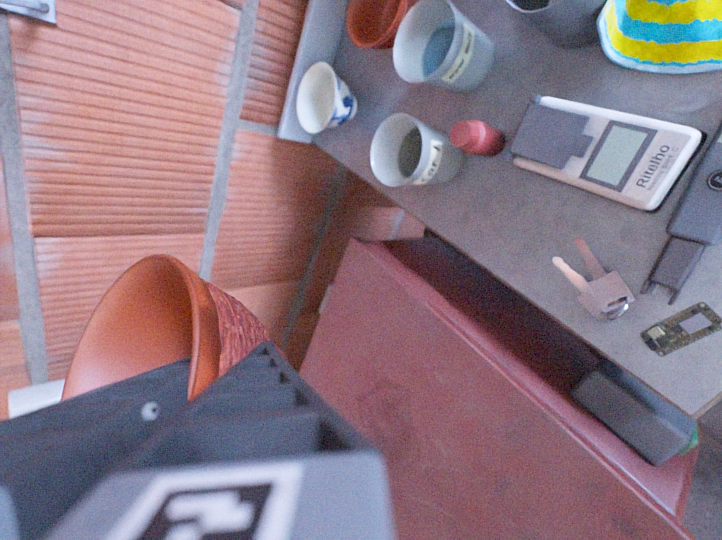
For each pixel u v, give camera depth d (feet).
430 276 1.694
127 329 0.521
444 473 1.483
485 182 1.317
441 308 1.485
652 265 0.993
